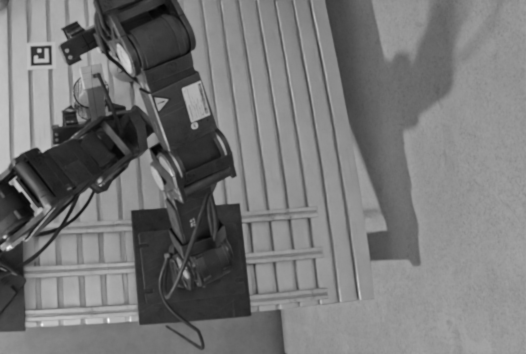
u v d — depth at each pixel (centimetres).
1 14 114.5
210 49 111.9
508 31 75.6
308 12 114.1
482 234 83.0
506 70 76.6
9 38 114.3
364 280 98.8
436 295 95.5
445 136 93.0
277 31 114.2
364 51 121.0
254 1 116.2
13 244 69.6
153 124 66.8
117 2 63.2
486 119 81.8
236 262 96.9
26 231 69.1
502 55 77.3
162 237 98.3
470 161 86.2
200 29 113.2
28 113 108.6
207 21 113.7
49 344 177.9
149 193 104.1
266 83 109.8
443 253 93.7
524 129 73.2
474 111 84.8
